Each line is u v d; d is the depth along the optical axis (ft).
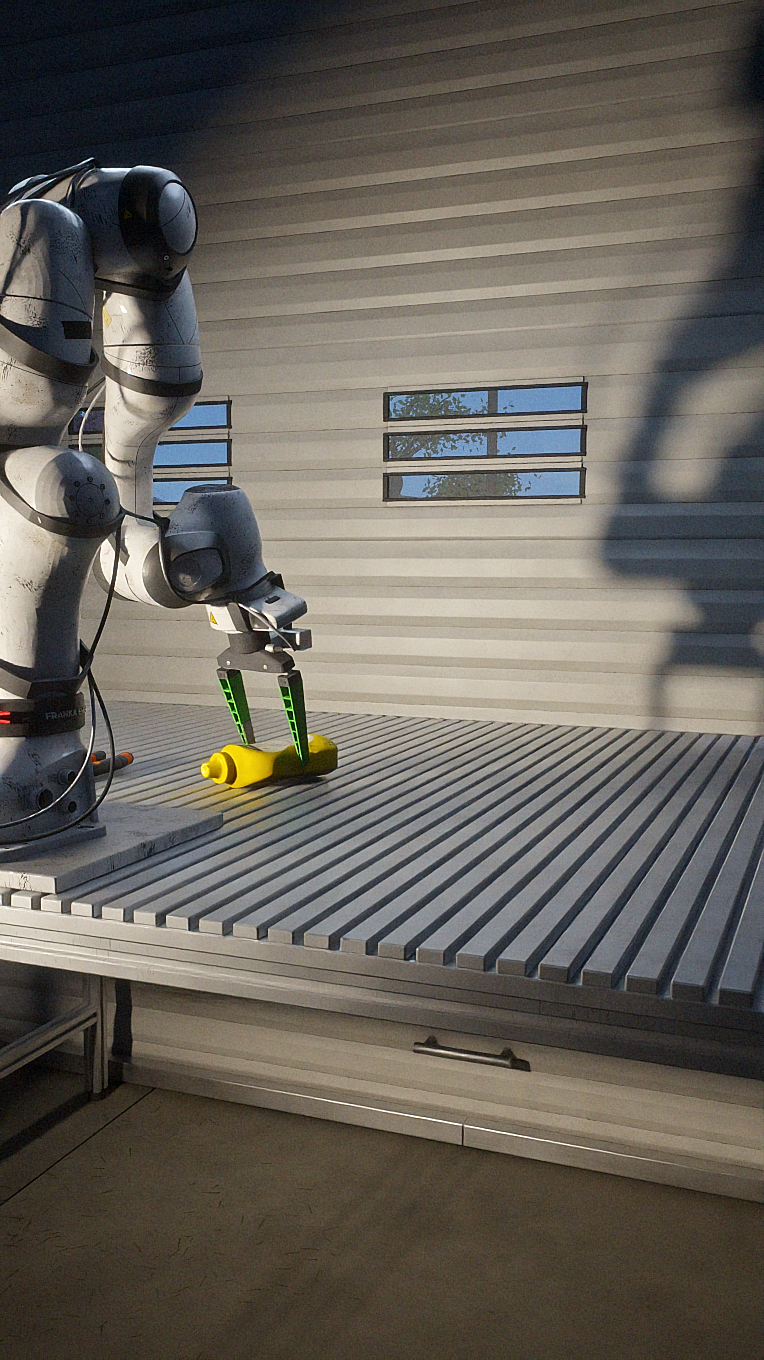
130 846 3.749
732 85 6.940
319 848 3.963
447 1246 6.674
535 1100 7.712
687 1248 6.673
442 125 7.583
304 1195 7.205
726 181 6.968
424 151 7.603
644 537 7.268
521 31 7.363
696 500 7.150
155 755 5.904
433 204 7.610
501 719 7.658
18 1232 6.799
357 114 7.788
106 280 4.142
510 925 3.119
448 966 2.912
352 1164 7.580
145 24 8.305
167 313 4.322
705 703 7.179
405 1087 8.068
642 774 5.620
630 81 7.142
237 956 3.130
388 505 7.857
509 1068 7.568
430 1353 5.771
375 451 7.855
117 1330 5.934
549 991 2.815
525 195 7.392
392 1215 6.989
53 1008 9.069
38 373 3.750
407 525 7.816
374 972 2.983
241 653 4.941
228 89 8.118
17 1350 5.784
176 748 6.136
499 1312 6.090
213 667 8.401
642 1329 5.964
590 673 7.441
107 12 8.389
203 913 3.242
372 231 7.789
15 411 3.842
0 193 8.823
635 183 7.146
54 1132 7.993
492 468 7.579
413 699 7.875
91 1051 8.459
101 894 3.395
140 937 3.240
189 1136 7.942
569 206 7.320
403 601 7.834
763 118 6.859
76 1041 9.016
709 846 4.024
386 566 7.857
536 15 7.312
